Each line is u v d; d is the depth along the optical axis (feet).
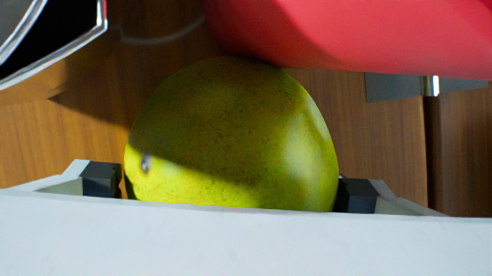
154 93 0.478
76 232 0.280
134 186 0.452
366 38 0.181
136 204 0.327
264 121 0.414
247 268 0.264
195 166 0.408
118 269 0.249
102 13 0.258
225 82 0.434
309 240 0.300
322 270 0.268
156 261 0.261
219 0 0.404
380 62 0.210
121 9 0.393
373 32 0.169
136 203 0.330
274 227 0.313
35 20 0.252
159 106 0.446
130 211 0.314
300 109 0.437
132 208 0.319
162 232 0.293
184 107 0.428
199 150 0.409
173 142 0.419
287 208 0.418
